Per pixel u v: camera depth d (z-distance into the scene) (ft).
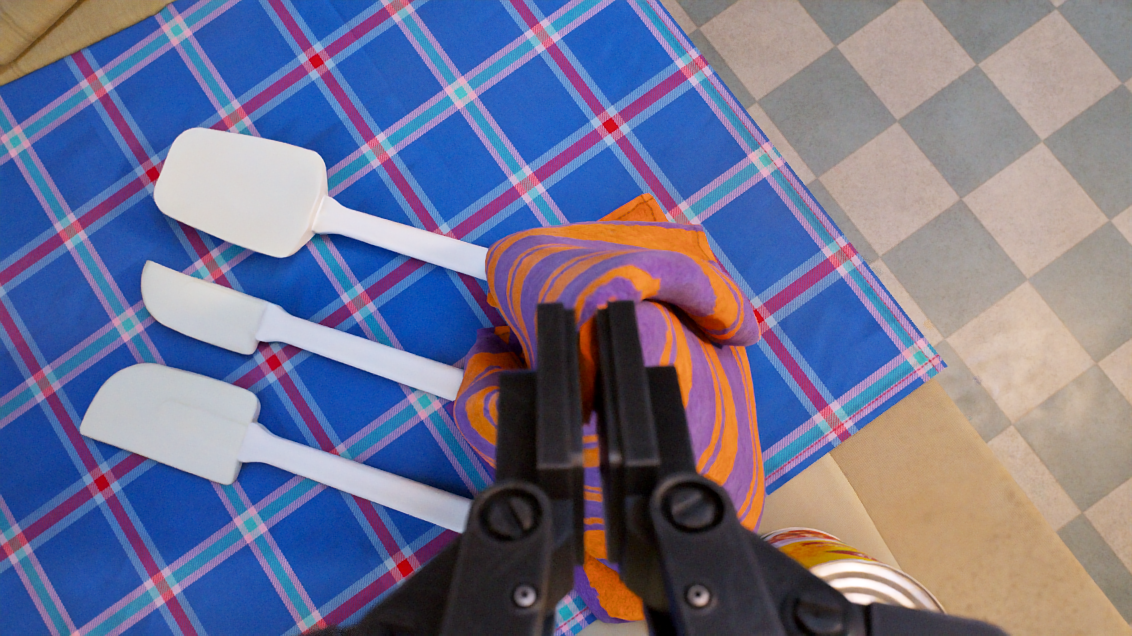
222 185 1.403
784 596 0.355
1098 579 3.962
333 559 1.347
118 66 1.493
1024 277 4.178
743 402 1.079
